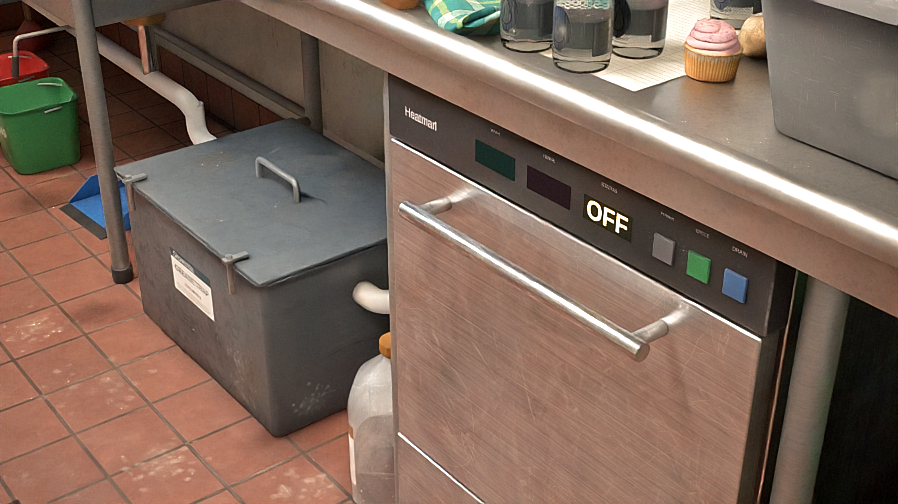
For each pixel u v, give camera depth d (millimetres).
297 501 2008
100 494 2022
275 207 2220
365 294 2106
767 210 1031
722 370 1159
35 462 2096
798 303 1116
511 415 1485
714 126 1146
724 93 1221
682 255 1155
